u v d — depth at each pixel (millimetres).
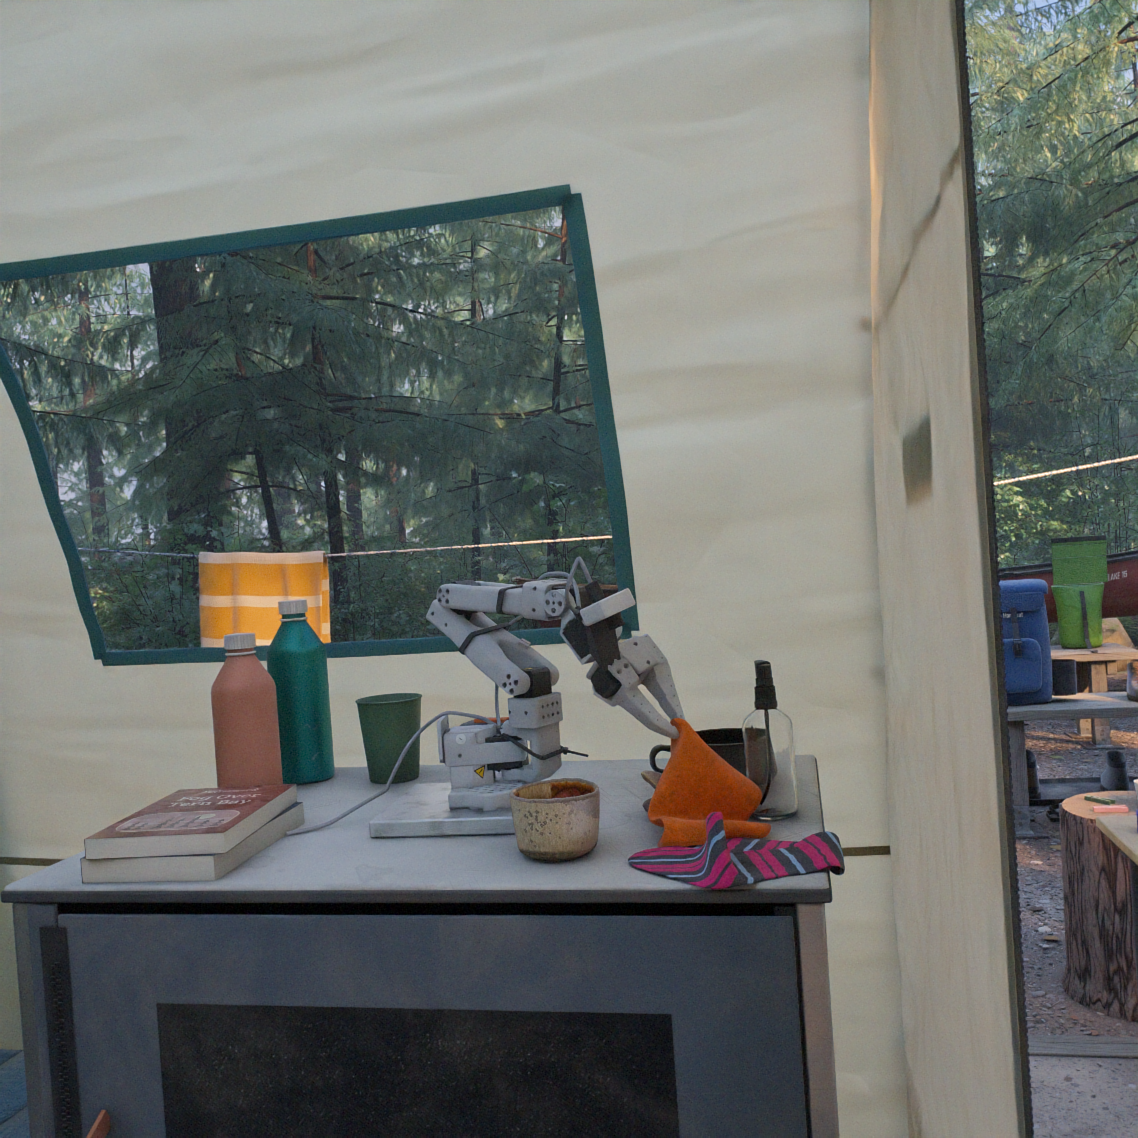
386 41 1097
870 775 1438
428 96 1138
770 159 1160
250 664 1234
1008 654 3977
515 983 864
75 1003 946
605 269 1237
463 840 1007
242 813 1002
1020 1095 621
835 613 1387
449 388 1327
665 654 1423
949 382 708
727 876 823
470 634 1084
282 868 955
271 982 907
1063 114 10127
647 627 1415
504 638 1109
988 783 663
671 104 1129
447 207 1208
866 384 1279
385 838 1034
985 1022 720
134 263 1299
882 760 1432
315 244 1251
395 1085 887
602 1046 850
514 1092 866
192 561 1484
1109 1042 2343
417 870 921
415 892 879
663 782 973
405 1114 886
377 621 1460
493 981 868
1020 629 3998
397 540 1423
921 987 1198
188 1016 923
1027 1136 631
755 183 1175
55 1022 948
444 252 1239
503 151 1170
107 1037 940
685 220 1202
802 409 1296
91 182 1241
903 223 937
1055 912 3154
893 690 1300
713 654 1416
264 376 1355
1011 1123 658
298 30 1094
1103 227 9985
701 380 1288
